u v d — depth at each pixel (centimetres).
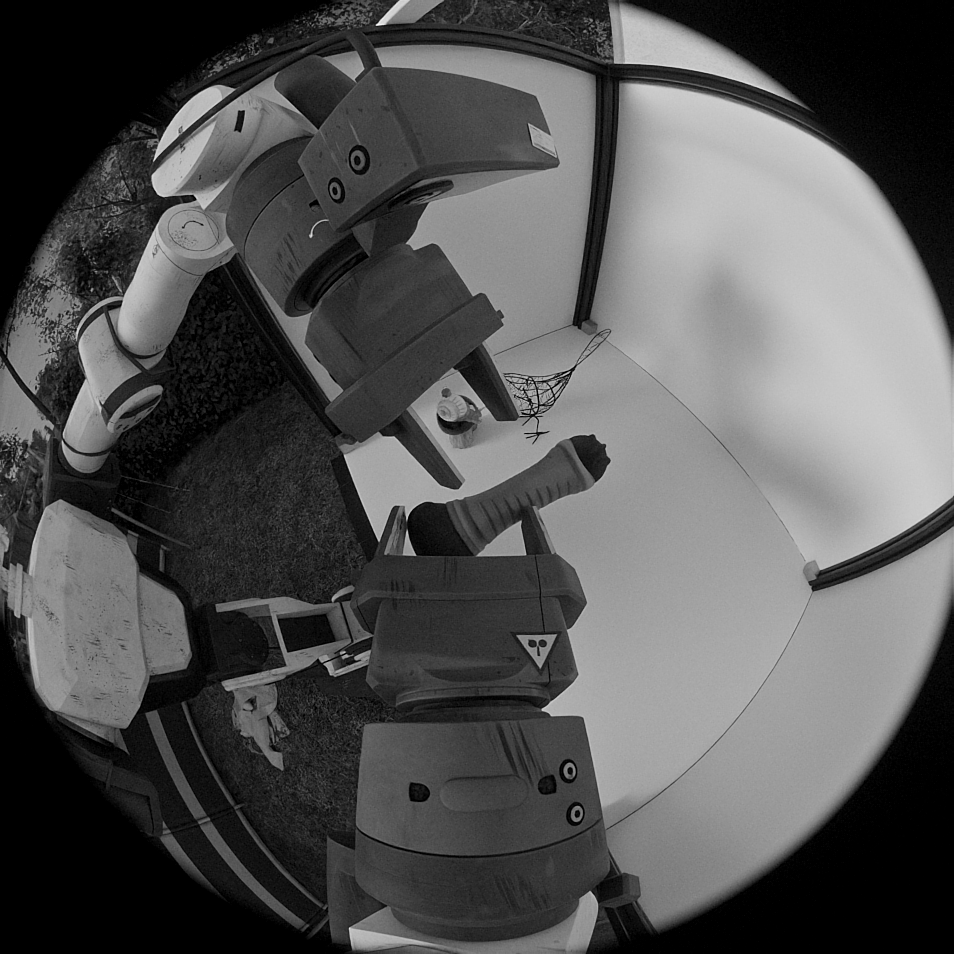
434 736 5.6
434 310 12.7
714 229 22.4
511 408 18.5
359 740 87.5
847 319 10.6
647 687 27.6
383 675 8.3
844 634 12.2
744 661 25.5
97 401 9.4
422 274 11.9
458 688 7.7
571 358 57.3
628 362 56.0
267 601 44.6
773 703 16.8
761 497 37.9
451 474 16.3
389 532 16.3
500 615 10.9
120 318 8.3
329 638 54.0
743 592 31.0
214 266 11.5
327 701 96.8
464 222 32.2
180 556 135.5
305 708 94.2
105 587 11.2
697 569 34.4
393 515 18.0
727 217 19.0
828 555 24.0
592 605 34.5
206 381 150.9
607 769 22.2
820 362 18.2
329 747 84.3
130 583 15.6
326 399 42.5
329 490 150.9
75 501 11.4
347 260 9.5
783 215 10.7
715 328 33.8
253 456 171.4
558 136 22.4
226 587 124.5
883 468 10.9
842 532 20.5
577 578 13.8
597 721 26.5
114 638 9.5
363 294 10.4
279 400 195.7
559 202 34.3
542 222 37.0
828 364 16.9
